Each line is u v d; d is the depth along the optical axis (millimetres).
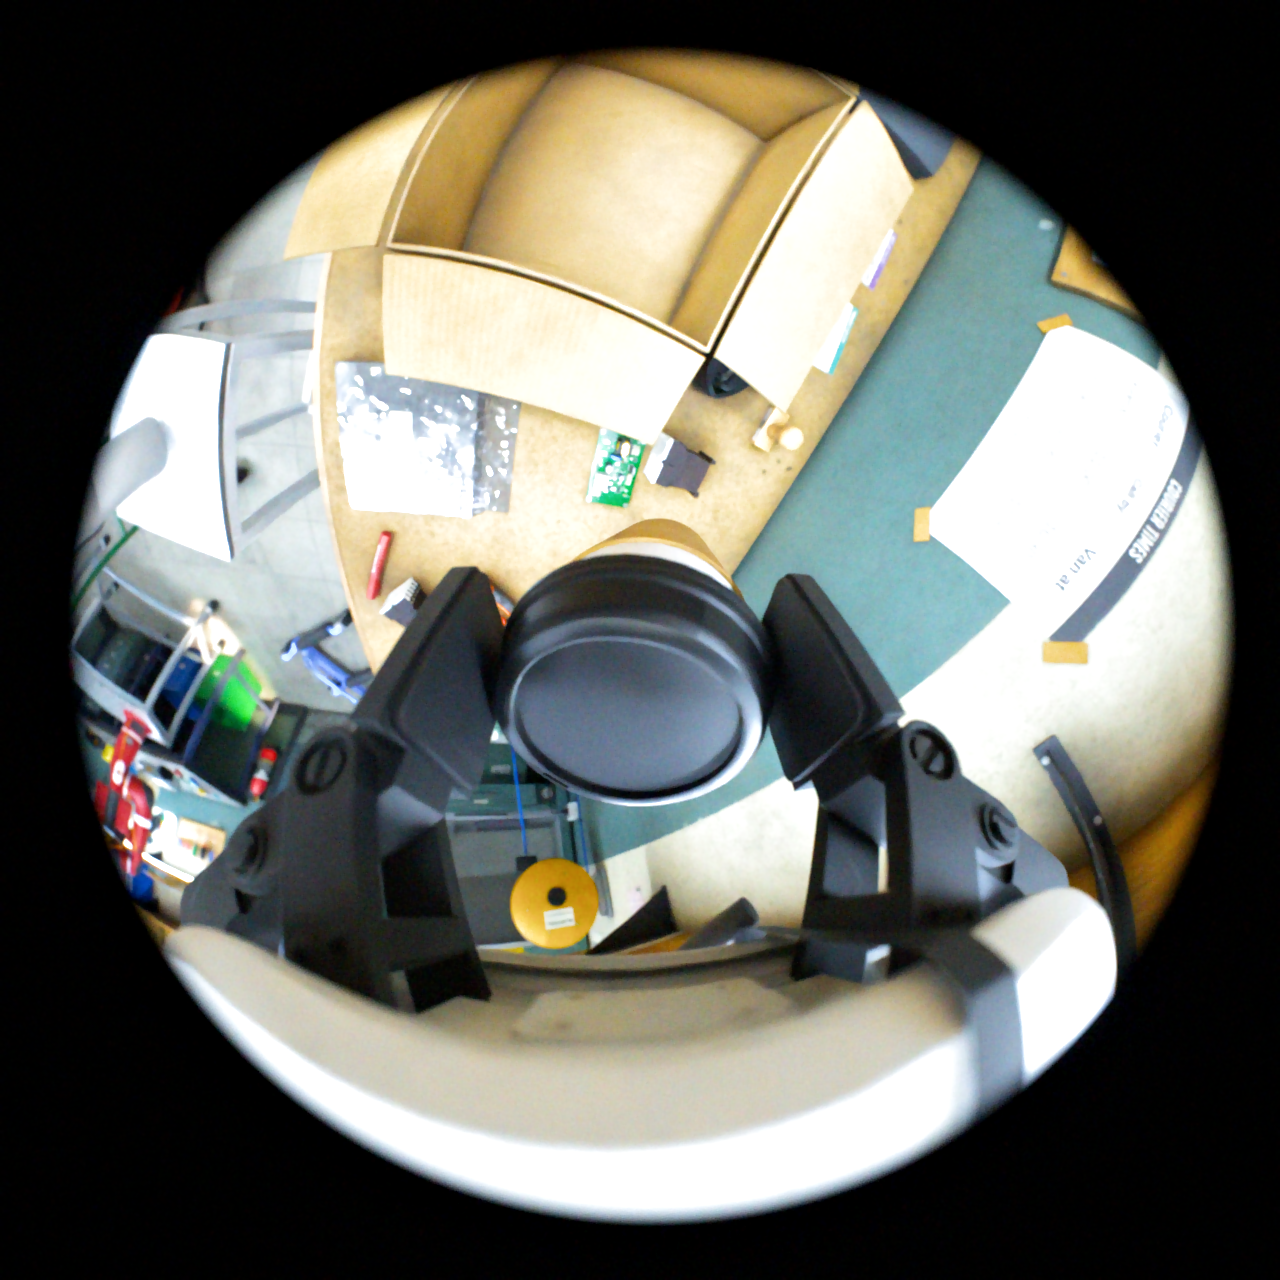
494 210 126
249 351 117
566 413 215
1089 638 119
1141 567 74
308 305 271
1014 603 180
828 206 95
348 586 366
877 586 313
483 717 58
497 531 388
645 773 67
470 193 97
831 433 373
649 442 250
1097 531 108
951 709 225
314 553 947
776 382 220
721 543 501
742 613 52
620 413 221
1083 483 113
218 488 172
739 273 142
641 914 563
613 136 86
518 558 429
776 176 94
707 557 71
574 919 796
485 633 60
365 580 370
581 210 146
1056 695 141
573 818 1348
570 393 200
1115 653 97
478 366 166
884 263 193
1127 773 72
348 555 334
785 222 105
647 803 71
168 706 713
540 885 836
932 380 230
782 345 191
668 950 425
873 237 119
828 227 111
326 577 1044
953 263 151
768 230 113
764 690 52
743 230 136
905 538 282
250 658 1135
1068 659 134
